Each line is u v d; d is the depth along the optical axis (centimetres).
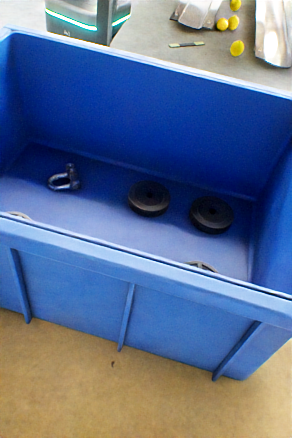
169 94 46.3
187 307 29.8
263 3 221.2
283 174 45.1
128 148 54.2
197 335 32.9
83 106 50.9
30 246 26.4
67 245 26.0
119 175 55.1
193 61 172.6
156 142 52.1
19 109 52.7
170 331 33.7
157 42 180.5
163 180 55.5
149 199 50.7
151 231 48.9
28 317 38.1
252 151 49.3
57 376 36.4
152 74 45.0
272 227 43.4
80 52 45.3
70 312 36.2
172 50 177.0
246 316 25.9
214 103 45.7
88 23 213.3
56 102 51.6
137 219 49.9
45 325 39.5
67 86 49.2
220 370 35.2
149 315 32.5
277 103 43.7
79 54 45.5
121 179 54.6
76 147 56.7
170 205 52.4
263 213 49.3
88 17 210.8
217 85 43.9
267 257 42.0
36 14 256.7
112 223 48.9
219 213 50.6
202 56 176.9
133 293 29.4
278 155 48.6
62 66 47.3
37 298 35.7
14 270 31.0
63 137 55.9
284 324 25.4
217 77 44.1
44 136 56.7
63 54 46.1
